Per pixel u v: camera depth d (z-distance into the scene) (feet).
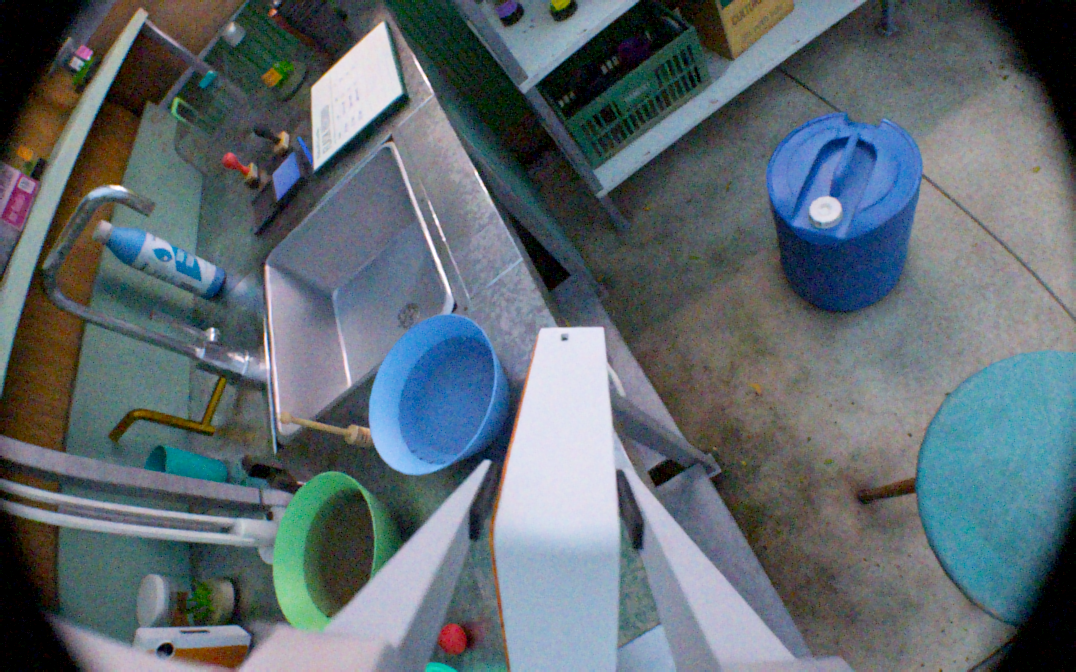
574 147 4.069
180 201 3.433
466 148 2.151
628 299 4.766
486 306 1.696
